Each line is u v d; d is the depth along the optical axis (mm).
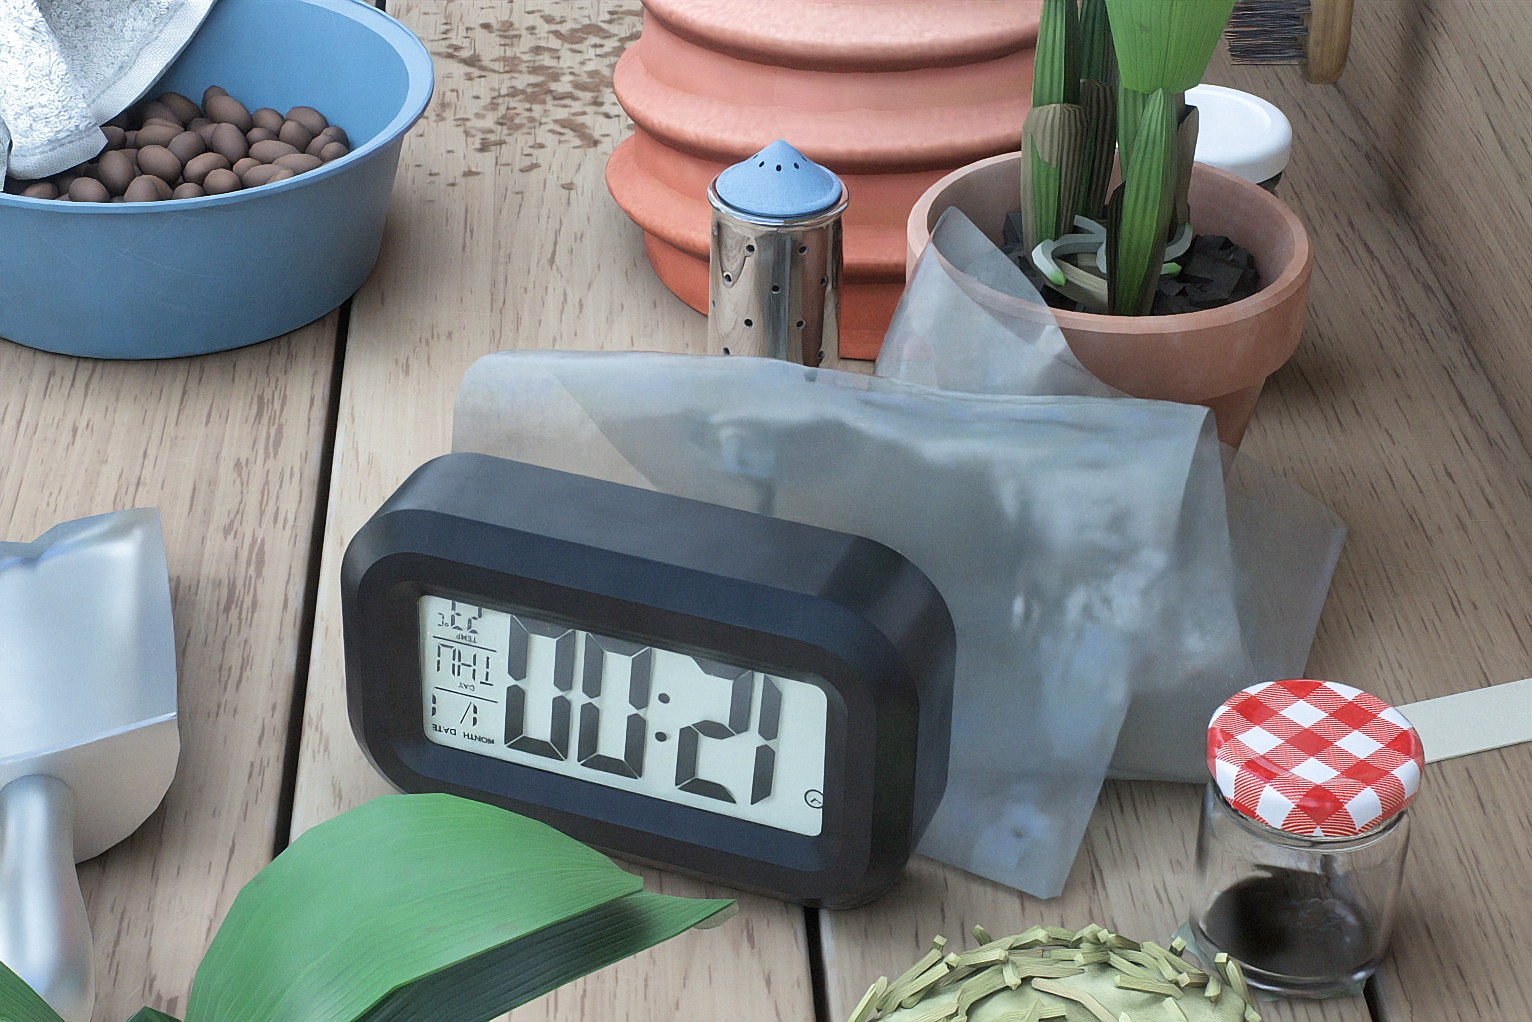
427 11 1131
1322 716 674
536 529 676
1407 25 1000
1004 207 830
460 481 693
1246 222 816
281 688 770
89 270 880
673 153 921
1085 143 782
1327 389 910
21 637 780
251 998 486
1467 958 693
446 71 1087
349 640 705
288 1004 480
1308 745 665
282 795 741
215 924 692
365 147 898
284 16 993
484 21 1125
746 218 824
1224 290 789
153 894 701
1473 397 909
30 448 864
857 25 871
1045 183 781
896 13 871
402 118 915
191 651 782
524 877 490
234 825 723
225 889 703
